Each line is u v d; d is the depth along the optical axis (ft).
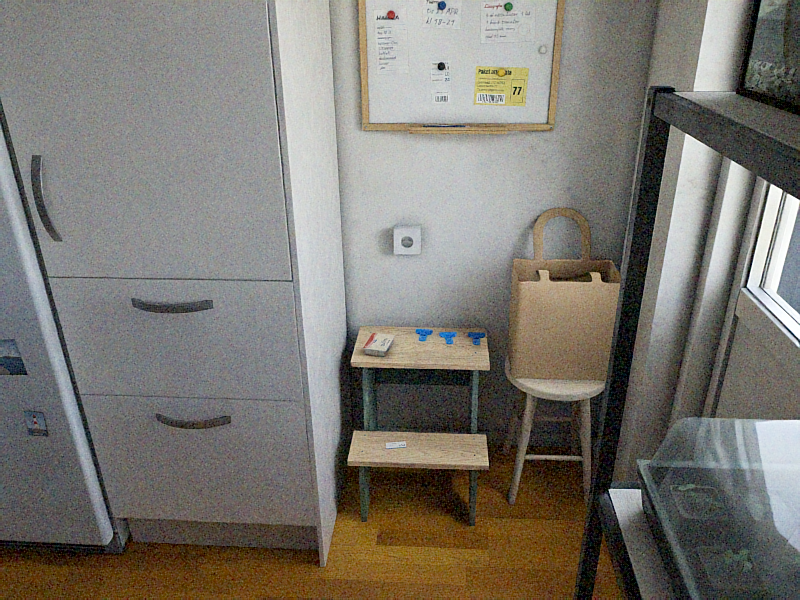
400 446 6.448
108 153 4.488
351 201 6.594
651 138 1.944
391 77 6.008
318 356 5.593
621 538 2.305
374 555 6.236
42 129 4.444
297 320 4.970
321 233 5.627
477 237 6.675
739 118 1.483
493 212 6.548
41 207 4.580
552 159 6.279
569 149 6.227
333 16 5.848
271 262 4.769
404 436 6.598
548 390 6.161
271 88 4.227
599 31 5.759
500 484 7.124
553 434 7.636
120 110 4.353
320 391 5.713
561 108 6.067
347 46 5.951
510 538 6.413
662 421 6.068
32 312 4.906
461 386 7.473
